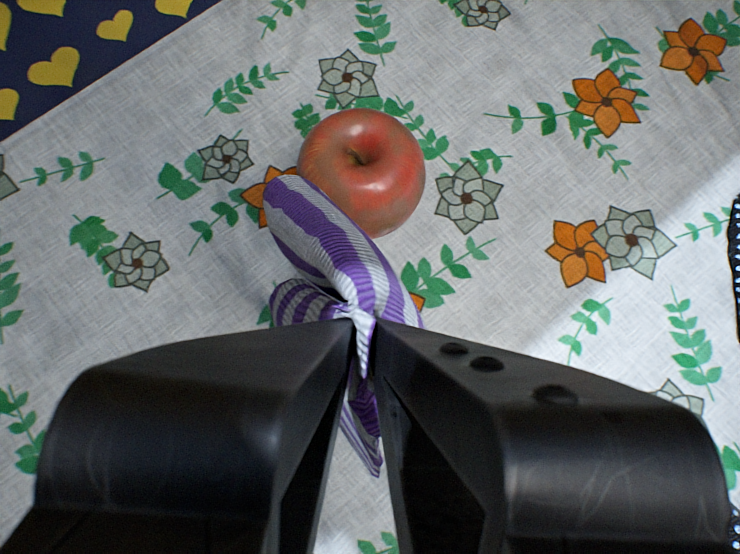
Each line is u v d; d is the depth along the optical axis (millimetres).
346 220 151
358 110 283
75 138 344
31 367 305
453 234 335
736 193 350
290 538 74
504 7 383
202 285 321
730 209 347
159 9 345
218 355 60
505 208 341
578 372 64
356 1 380
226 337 72
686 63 376
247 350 65
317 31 372
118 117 349
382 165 271
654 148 357
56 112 348
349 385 128
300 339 78
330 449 92
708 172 354
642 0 389
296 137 350
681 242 340
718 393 315
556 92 366
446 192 343
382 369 103
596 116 362
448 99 361
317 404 66
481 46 374
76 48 326
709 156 357
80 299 316
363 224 284
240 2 376
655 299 329
